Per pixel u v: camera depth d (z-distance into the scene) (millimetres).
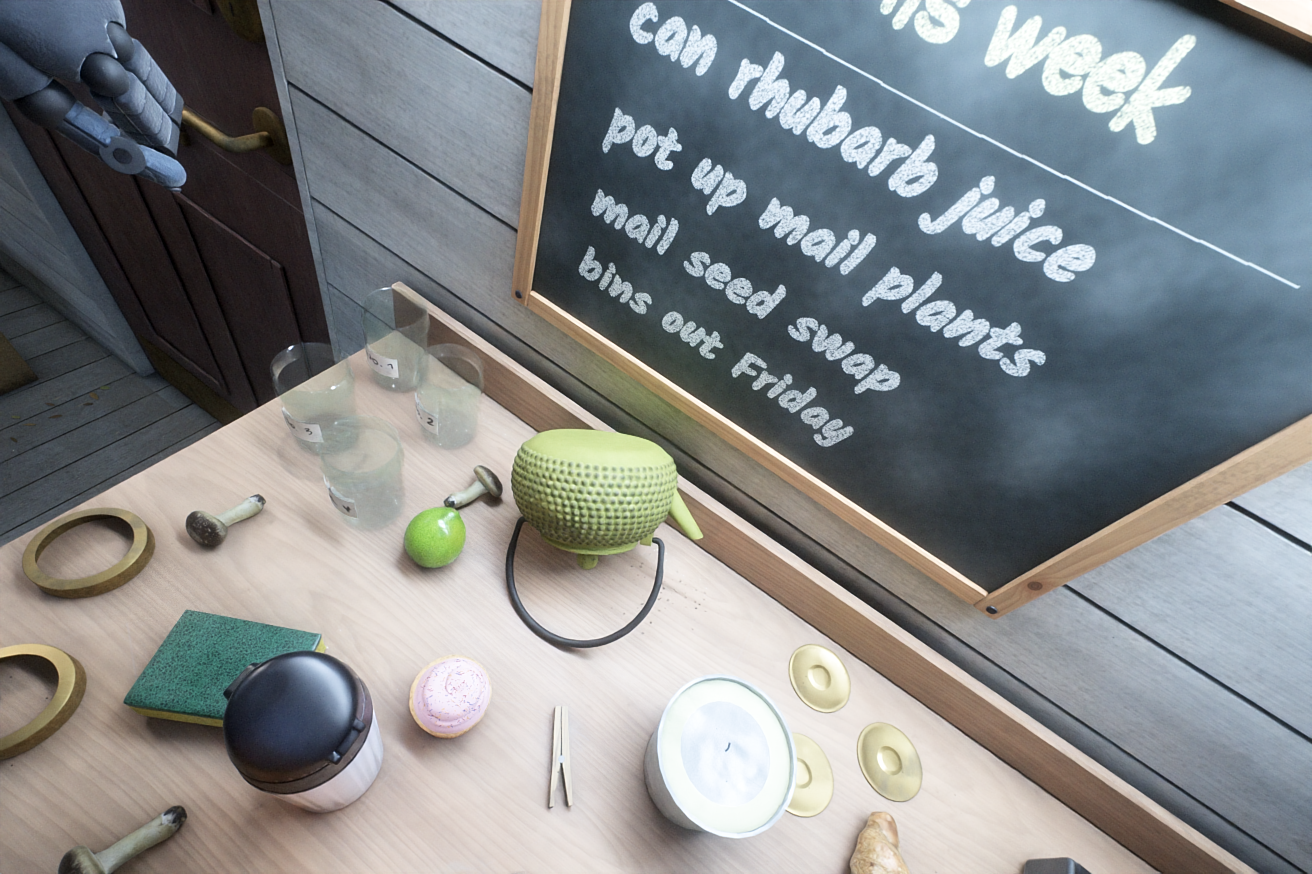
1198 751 488
